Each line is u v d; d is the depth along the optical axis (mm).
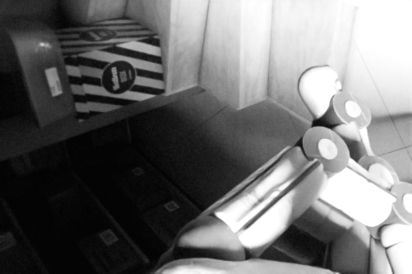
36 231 3801
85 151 4300
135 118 3979
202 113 3002
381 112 1836
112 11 2051
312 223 132
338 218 132
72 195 3663
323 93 160
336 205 121
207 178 3324
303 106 1974
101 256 3063
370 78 1813
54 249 3652
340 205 120
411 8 596
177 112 3286
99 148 4395
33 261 3029
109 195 4219
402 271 115
